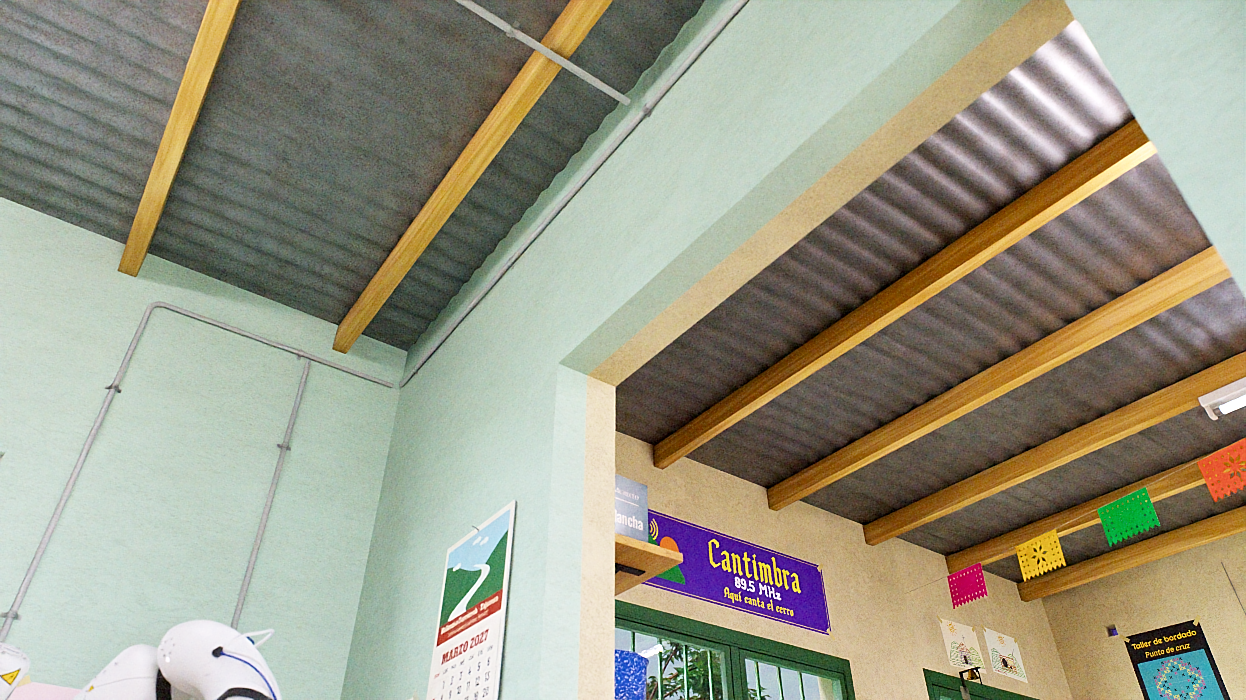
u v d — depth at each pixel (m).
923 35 1.131
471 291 2.421
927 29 1.127
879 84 1.193
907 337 2.716
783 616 3.223
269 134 2.063
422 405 2.417
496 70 1.904
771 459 3.382
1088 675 4.176
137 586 1.953
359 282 2.498
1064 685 4.213
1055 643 4.366
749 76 1.495
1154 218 2.296
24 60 1.878
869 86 1.196
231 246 2.376
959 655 3.795
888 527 3.718
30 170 2.142
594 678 1.410
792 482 3.435
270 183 2.188
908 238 2.355
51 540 1.895
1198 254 2.389
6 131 2.054
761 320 2.636
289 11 1.792
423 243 2.223
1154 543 3.937
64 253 2.243
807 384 2.937
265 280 2.487
